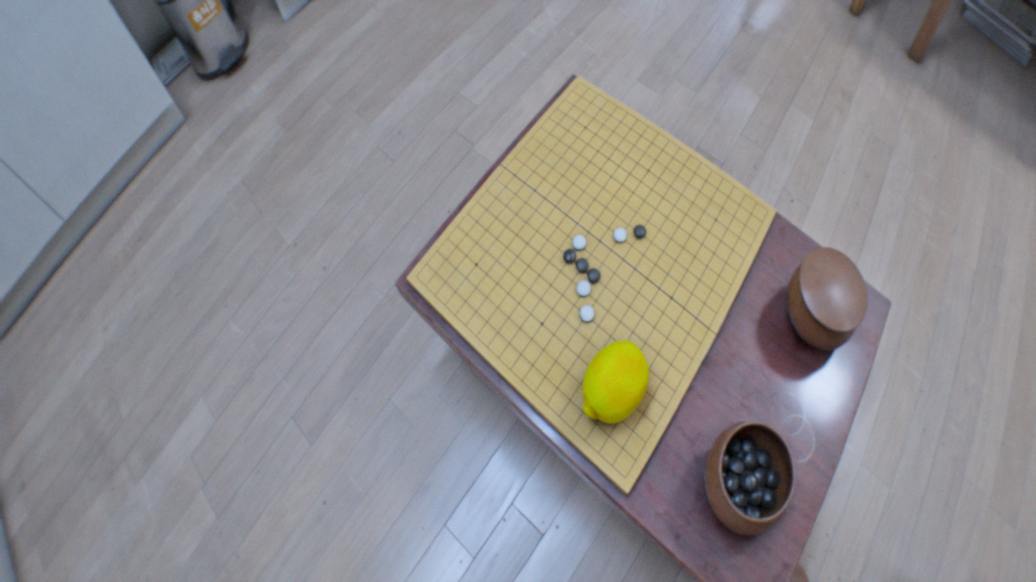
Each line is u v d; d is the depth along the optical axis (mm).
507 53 1332
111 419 948
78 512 855
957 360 877
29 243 1027
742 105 1203
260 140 1279
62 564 805
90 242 1189
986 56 1276
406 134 1230
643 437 620
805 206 1063
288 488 873
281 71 1403
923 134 1141
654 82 1250
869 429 842
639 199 773
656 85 1245
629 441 620
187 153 1296
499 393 683
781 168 1112
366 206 1142
